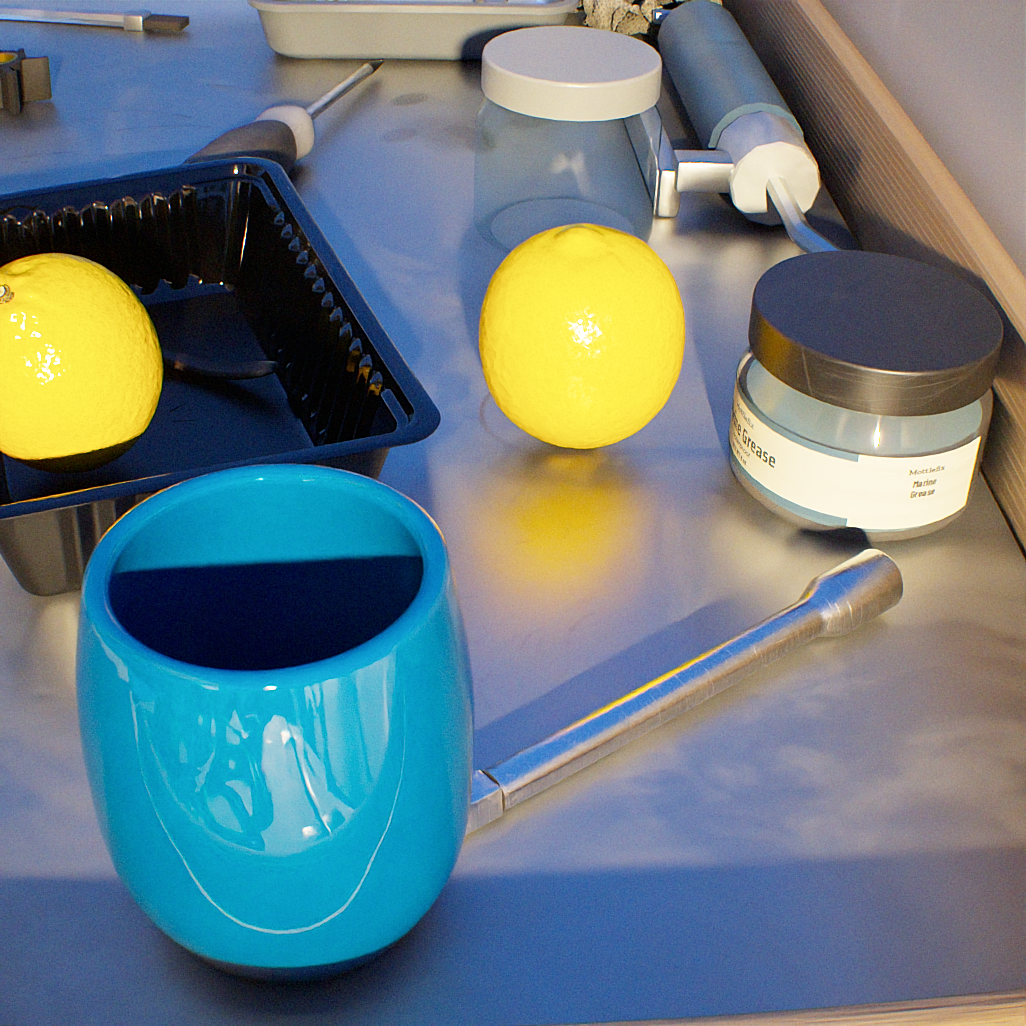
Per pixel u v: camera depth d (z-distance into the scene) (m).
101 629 0.296
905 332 0.466
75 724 0.408
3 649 0.430
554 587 0.462
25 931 0.352
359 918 0.320
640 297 0.467
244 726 0.287
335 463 0.447
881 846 0.384
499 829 0.386
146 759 0.296
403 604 0.349
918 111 0.640
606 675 0.432
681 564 0.473
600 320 0.462
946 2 0.597
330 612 0.364
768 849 0.383
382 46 0.794
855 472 0.466
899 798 0.397
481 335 0.488
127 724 0.296
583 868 0.376
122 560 0.321
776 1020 0.305
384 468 0.507
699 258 0.632
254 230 0.582
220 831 0.299
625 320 0.464
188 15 0.863
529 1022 0.339
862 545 0.483
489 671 0.432
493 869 0.375
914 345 0.460
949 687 0.432
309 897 0.310
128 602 0.334
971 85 0.577
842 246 0.648
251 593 0.360
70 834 0.377
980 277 0.510
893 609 0.459
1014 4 0.528
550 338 0.464
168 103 0.752
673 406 0.542
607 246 0.472
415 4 0.774
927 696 0.429
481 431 0.526
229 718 0.286
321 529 0.347
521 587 0.461
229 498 0.338
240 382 0.545
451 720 0.315
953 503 0.482
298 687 0.285
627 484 0.504
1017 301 0.488
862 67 0.655
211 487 0.335
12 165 0.692
